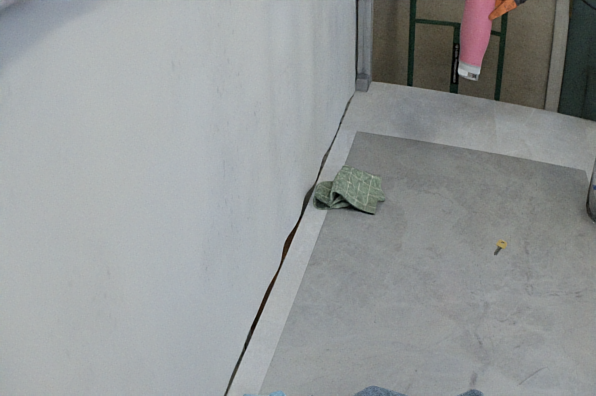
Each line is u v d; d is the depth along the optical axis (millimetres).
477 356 866
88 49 421
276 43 915
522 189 1238
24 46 338
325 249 1100
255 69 822
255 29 798
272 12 875
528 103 2157
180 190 624
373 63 2304
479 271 1029
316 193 1196
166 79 559
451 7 2080
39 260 388
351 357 886
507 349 871
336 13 1315
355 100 1613
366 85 1644
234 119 768
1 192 336
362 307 973
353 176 1216
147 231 564
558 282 985
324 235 1134
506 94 2174
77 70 407
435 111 1553
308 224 1166
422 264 1054
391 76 2307
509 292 977
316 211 1200
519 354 859
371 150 1388
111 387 506
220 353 802
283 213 1088
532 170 1301
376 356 884
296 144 1094
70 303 433
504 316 931
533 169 1304
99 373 484
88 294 457
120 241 505
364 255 1082
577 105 2077
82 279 447
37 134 369
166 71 556
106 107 463
